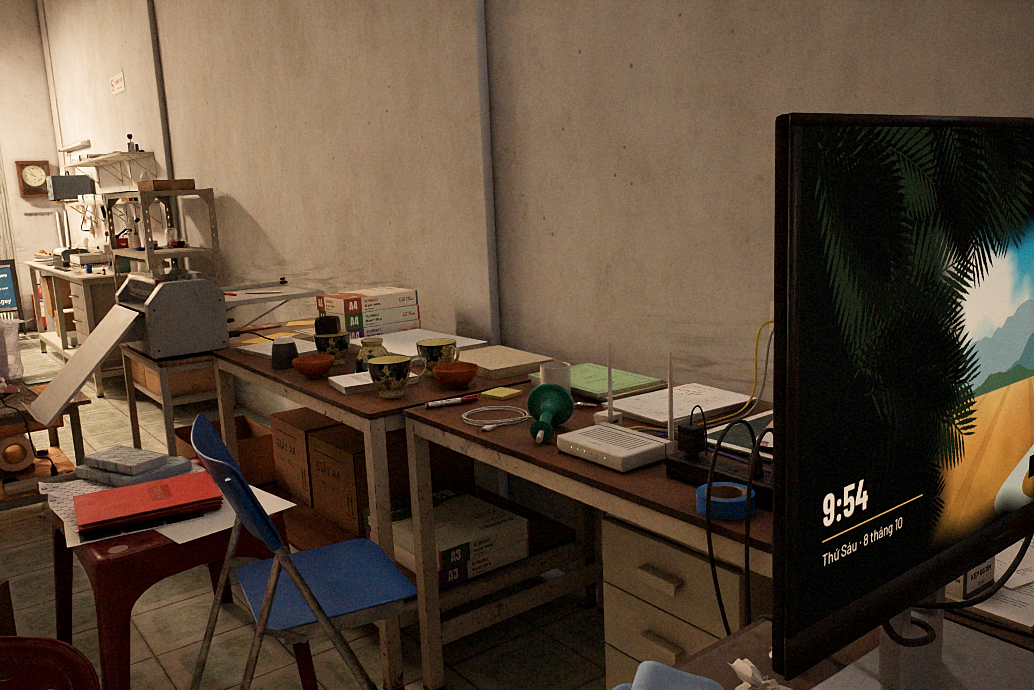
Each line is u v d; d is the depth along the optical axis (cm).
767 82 194.5
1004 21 153.5
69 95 803.5
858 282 58.1
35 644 125.4
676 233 222.7
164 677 231.5
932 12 163.3
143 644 249.2
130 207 679.0
